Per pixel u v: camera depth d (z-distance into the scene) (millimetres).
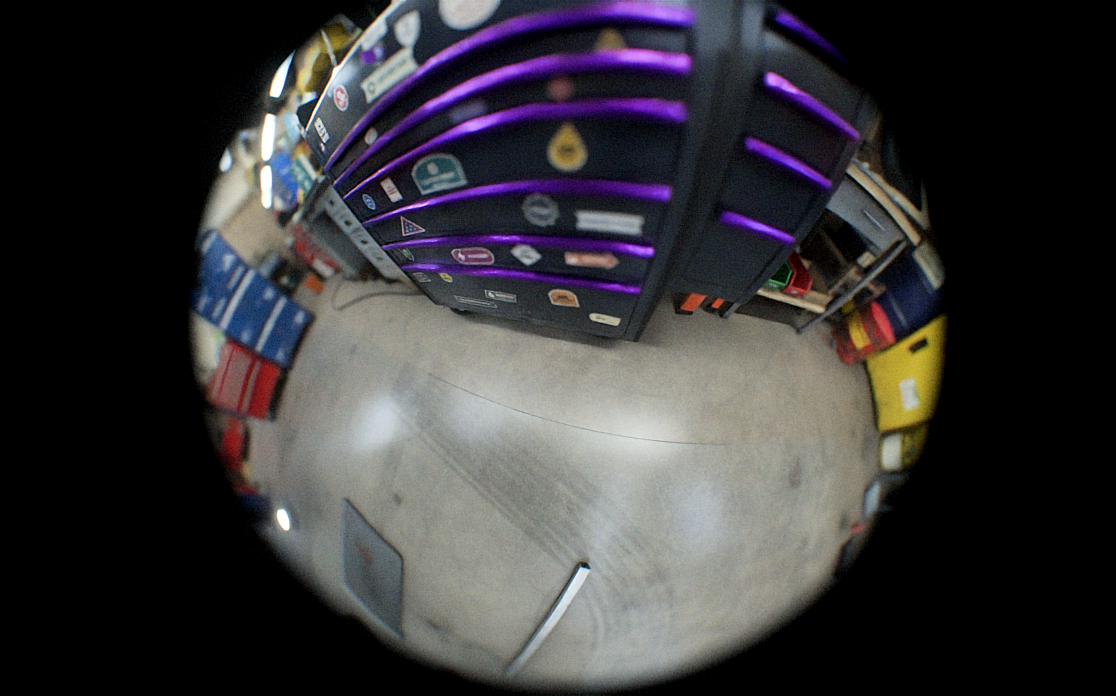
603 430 651
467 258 470
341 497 404
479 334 920
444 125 180
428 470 580
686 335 807
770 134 104
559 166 231
